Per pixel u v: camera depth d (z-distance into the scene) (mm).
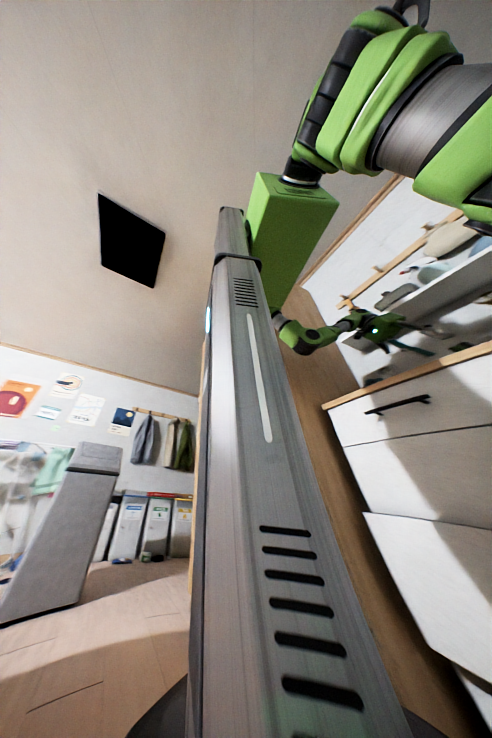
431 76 229
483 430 462
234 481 162
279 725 106
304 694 111
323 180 1296
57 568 1098
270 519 147
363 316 818
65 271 1853
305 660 116
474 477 457
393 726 113
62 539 1147
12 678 737
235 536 143
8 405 2429
